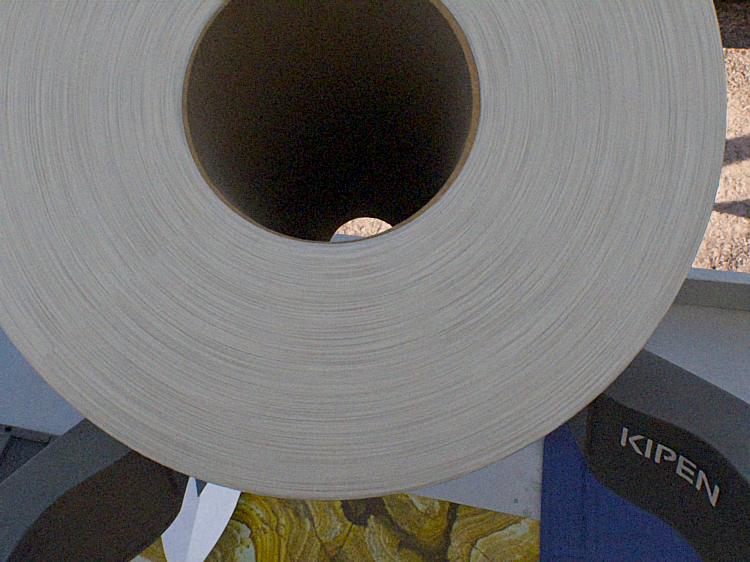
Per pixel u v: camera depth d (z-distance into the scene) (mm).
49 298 86
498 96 87
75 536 105
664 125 87
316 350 84
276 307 85
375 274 85
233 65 103
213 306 85
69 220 87
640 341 85
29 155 87
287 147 156
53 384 85
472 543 503
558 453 524
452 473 84
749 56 1676
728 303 552
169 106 87
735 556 94
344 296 85
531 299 85
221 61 98
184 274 85
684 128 87
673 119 87
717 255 1417
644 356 117
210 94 98
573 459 520
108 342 85
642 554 475
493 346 85
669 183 86
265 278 85
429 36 98
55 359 85
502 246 85
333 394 84
